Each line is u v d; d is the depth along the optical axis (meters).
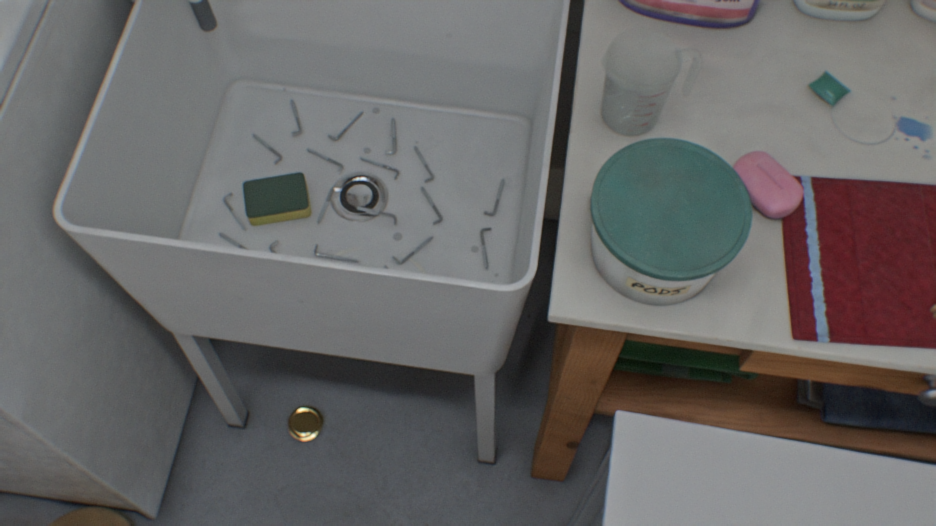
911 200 1.090
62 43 1.163
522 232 1.309
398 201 1.435
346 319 1.192
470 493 1.784
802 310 1.022
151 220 1.297
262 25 1.411
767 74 1.174
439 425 1.843
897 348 1.009
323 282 1.082
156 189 1.302
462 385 1.882
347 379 1.882
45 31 1.120
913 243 1.064
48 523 1.738
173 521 1.746
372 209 1.415
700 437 1.056
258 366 1.889
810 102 1.155
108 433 1.459
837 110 1.151
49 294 1.215
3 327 1.115
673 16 1.193
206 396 1.858
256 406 1.851
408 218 1.422
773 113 1.146
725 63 1.180
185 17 1.335
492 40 1.371
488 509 1.771
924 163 1.119
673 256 0.942
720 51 1.188
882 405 1.540
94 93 1.264
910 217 1.080
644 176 0.985
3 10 1.065
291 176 1.413
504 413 1.858
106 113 1.143
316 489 1.780
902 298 1.032
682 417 1.592
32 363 1.195
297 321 1.227
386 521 1.756
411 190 1.445
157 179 1.302
